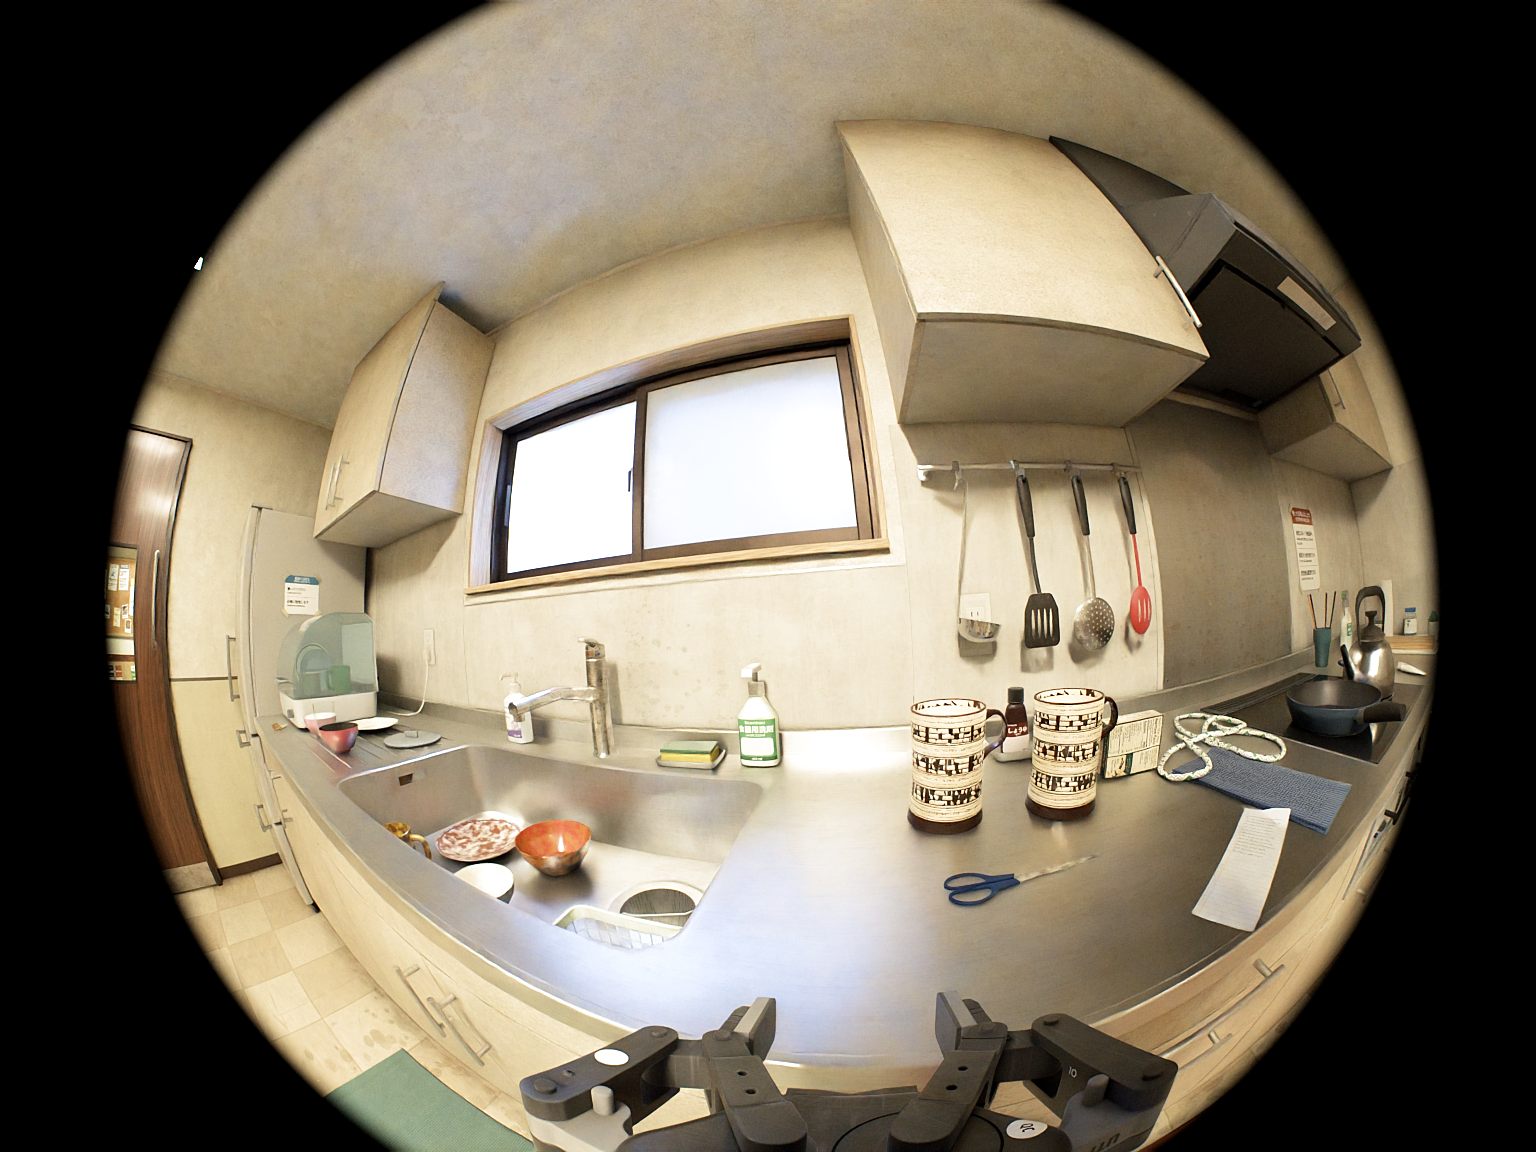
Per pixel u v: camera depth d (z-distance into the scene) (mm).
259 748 508
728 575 825
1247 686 512
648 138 485
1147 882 193
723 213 793
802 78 333
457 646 1001
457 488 986
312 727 534
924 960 208
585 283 970
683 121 449
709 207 764
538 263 832
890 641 750
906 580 748
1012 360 497
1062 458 682
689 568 844
